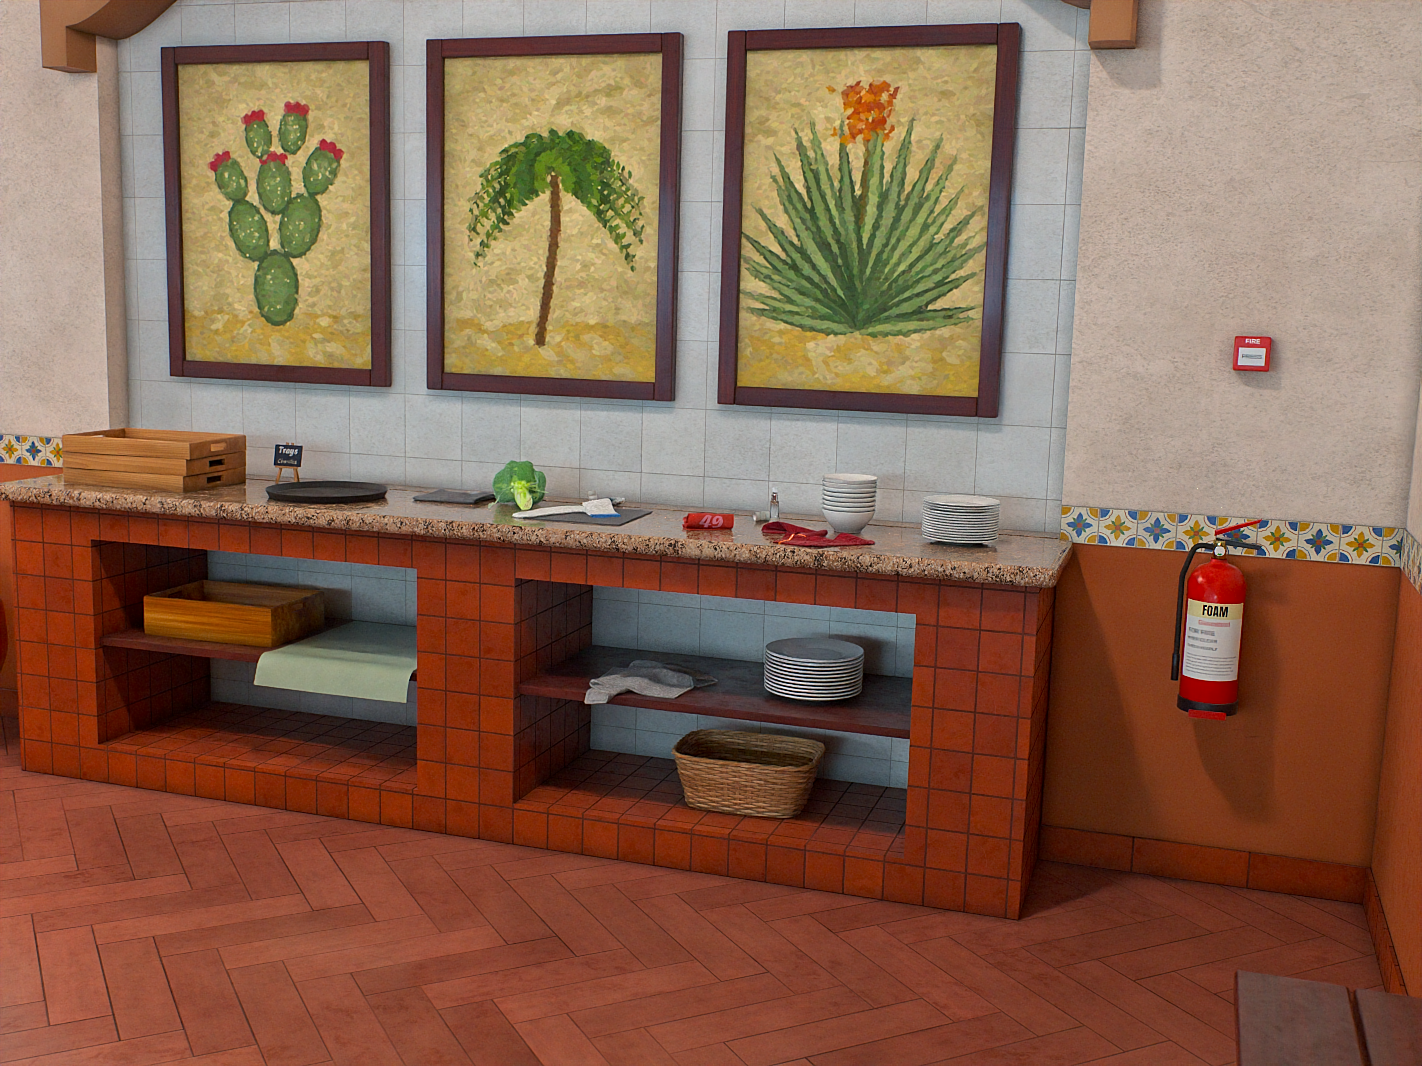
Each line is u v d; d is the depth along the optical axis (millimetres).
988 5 4047
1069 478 4056
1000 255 4090
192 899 3789
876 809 4238
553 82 4439
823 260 4262
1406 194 3707
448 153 4576
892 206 4180
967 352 4172
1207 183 3845
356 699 4976
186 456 4481
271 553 4339
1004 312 4147
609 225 4447
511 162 4516
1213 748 4037
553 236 4507
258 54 4711
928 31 4067
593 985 3379
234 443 4697
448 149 4574
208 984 3333
